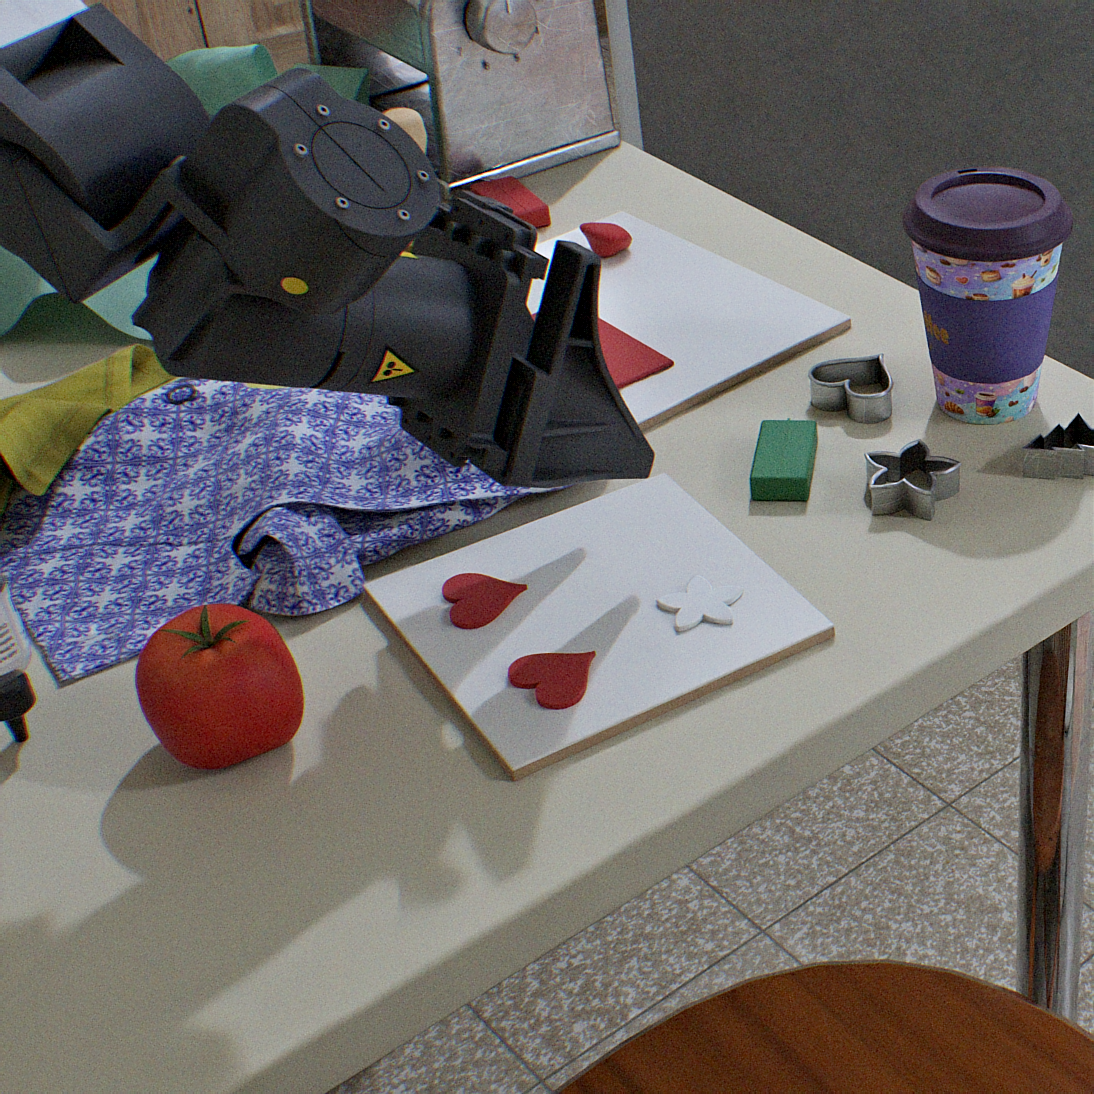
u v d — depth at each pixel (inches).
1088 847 67.99
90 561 31.98
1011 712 74.14
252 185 23.98
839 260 42.67
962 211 34.70
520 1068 59.03
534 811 27.45
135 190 25.25
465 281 28.15
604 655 30.10
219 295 24.68
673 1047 38.40
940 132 75.99
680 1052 38.32
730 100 77.54
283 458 32.93
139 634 30.46
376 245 24.20
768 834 68.05
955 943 63.94
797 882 66.10
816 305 40.25
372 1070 58.79
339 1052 24.37
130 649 30.12
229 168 24.16
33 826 26.89
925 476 35.27
